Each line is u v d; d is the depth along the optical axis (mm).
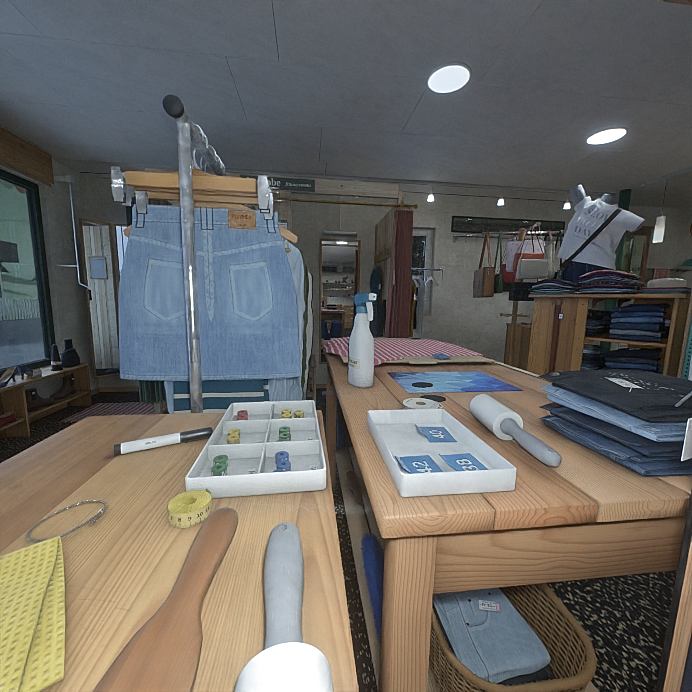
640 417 428
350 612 1145
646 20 1456
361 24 1504
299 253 1026
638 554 463
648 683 946
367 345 824
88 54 1722
